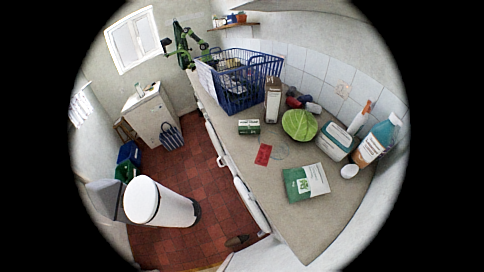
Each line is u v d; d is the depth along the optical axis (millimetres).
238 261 478
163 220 557
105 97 1079
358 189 270
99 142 915
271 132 506
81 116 468
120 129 1555
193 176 1327
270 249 467
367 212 161
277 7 383
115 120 1404
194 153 1555
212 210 1049
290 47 591
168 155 1559
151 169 1404
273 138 484
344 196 273
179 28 1094
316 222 246
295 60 617
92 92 842
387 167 204
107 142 1101
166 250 693
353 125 354
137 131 1306
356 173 292
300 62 592
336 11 198
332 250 151
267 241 665
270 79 438
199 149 1595
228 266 436
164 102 1346
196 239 828
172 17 993
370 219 126
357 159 307
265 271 242
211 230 902
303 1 218
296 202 305
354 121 347
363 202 223
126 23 699
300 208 289
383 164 248
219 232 888
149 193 537
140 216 430
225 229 909
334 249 149
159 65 1387
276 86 405
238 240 775
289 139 472
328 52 404
